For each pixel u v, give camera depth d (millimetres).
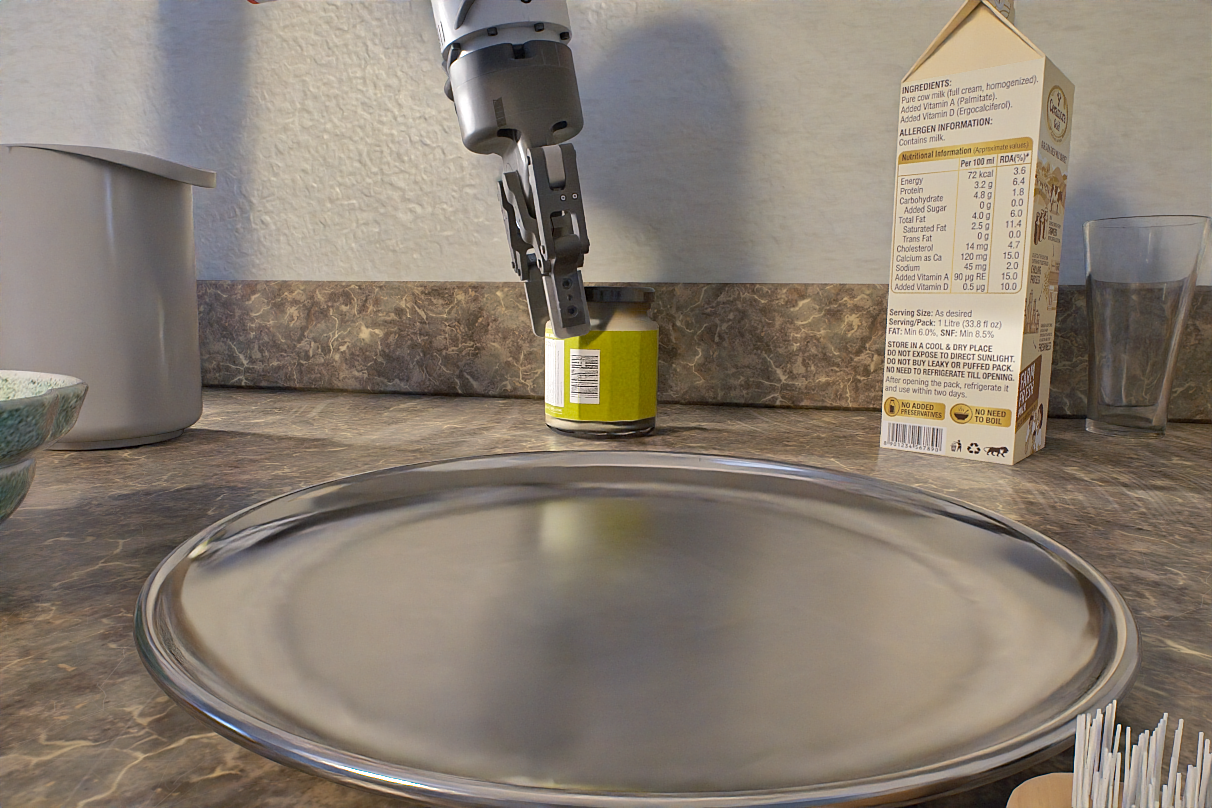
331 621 201
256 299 699
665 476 351
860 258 611
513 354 657
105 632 196
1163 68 554
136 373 422
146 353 425
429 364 674
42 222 394
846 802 111
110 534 276
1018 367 403
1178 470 402
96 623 201
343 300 683
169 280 435
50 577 233
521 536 275
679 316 626
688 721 155
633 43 625
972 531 261
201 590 205
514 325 654
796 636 195
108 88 724
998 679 173
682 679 172
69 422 239
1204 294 550
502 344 658
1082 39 562
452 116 662
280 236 708
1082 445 471
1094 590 196
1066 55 565
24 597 218
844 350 603
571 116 449
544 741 148
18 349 403
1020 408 411
